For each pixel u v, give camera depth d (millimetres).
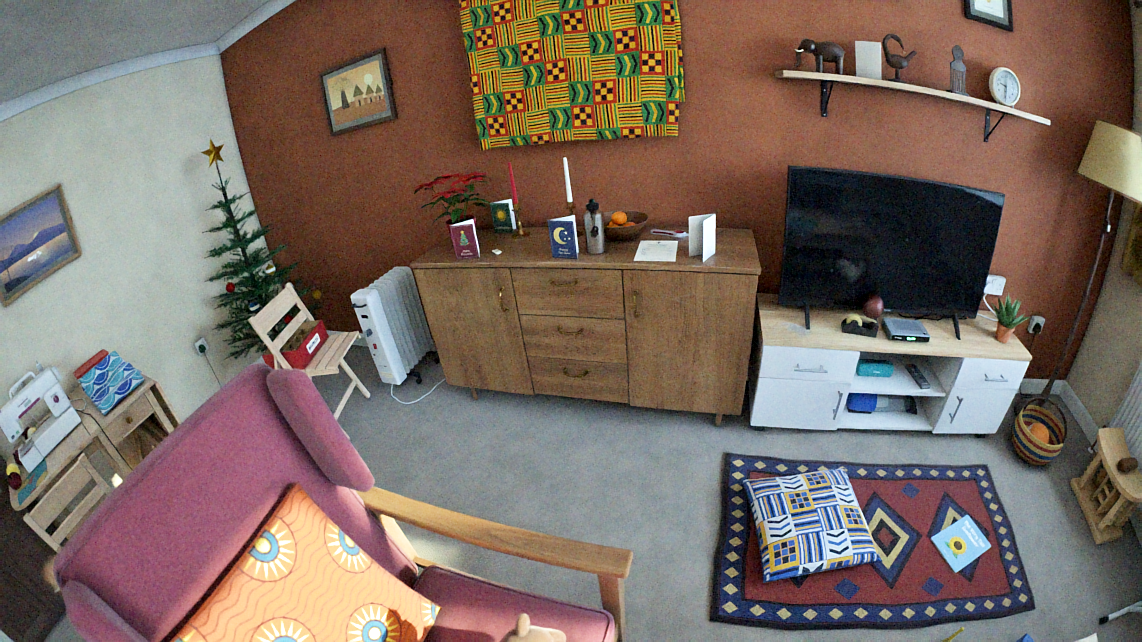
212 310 2331
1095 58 634
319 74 1886
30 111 815
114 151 1450
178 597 450
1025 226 1223
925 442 1522
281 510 663
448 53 1701
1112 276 1004
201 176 2107
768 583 1189
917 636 856
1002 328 1237
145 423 1519
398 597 744
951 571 989
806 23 1228
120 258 1627
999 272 1380
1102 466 962
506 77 1620
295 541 635
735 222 1753
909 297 1426
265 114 2141
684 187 1746
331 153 2162
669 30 1353
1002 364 1214
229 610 479
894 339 1401
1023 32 812
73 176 1219
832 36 1218
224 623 458
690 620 1140
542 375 1923
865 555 1100
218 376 2393
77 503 1263
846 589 1088
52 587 807
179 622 433
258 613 506
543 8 1425
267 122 2169
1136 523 608
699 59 1446
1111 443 807
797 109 1424
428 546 1487
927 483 1336
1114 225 933
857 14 1130
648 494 1612
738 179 1654
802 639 993
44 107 899
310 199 2383
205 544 531
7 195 813
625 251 1628
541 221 2029
